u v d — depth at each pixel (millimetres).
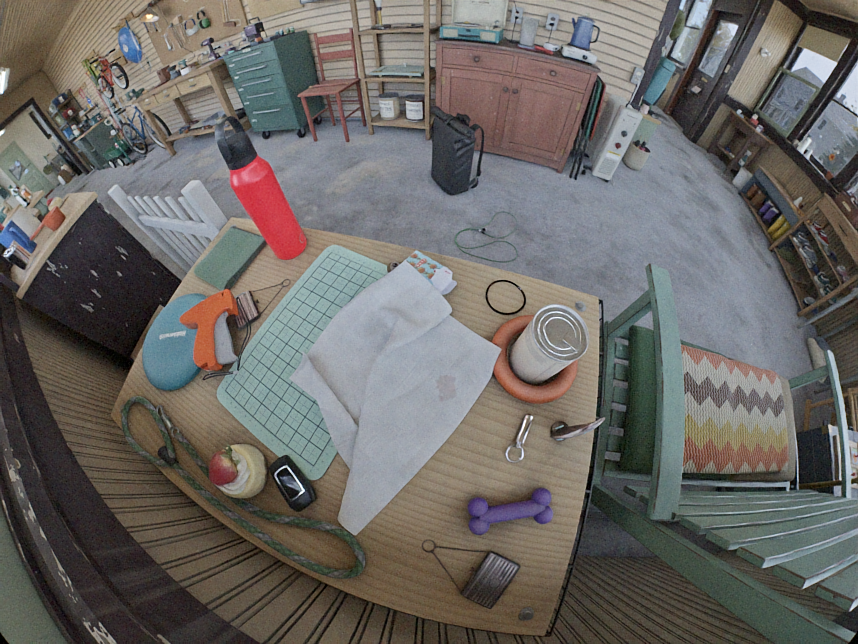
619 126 1243
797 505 209
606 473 516
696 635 160
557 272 1292
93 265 585
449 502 303
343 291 453
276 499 296
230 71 1447
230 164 303
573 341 294
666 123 2803
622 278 1280
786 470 357
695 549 192
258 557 294
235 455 282
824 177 862
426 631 245
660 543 249
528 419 340
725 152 2156
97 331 641
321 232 527
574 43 1026
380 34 1455
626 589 402
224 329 391
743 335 1092
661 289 468
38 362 292
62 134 2062
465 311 435
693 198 1755
